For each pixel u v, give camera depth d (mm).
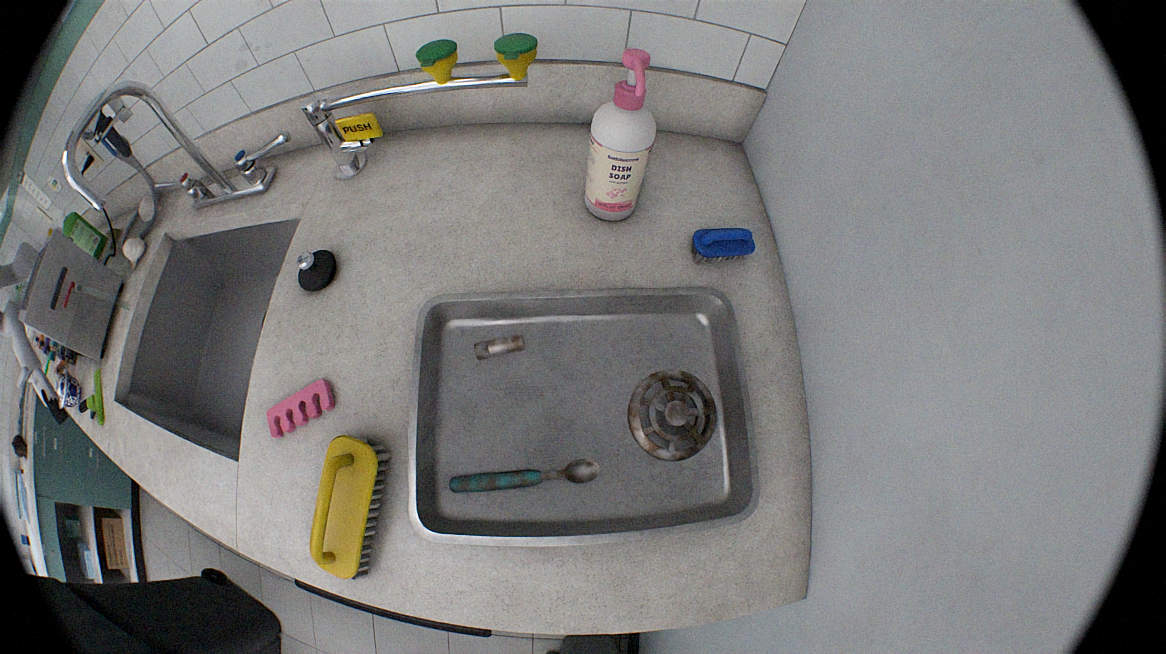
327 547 230
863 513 212
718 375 325
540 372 326
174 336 447
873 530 194
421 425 275
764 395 326
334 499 247
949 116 123
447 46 269
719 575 261
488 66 363
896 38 143
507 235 382
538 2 289
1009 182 87
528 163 424
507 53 267
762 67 340
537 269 368
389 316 344
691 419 313
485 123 454
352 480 255
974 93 93
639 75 212
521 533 247
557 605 251
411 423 268
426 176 415
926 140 152
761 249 390
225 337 561
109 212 391
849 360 264
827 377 295
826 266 301
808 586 252
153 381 380
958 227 139
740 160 447
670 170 429
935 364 164
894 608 137
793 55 295
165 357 419
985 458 107
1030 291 83
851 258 262
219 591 675
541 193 406
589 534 243
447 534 238
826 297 302
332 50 305
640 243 384
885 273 219
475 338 335
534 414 312
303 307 344
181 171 398
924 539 138
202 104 296
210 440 361
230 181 403
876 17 153
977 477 109
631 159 300
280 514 259
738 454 282
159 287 398
